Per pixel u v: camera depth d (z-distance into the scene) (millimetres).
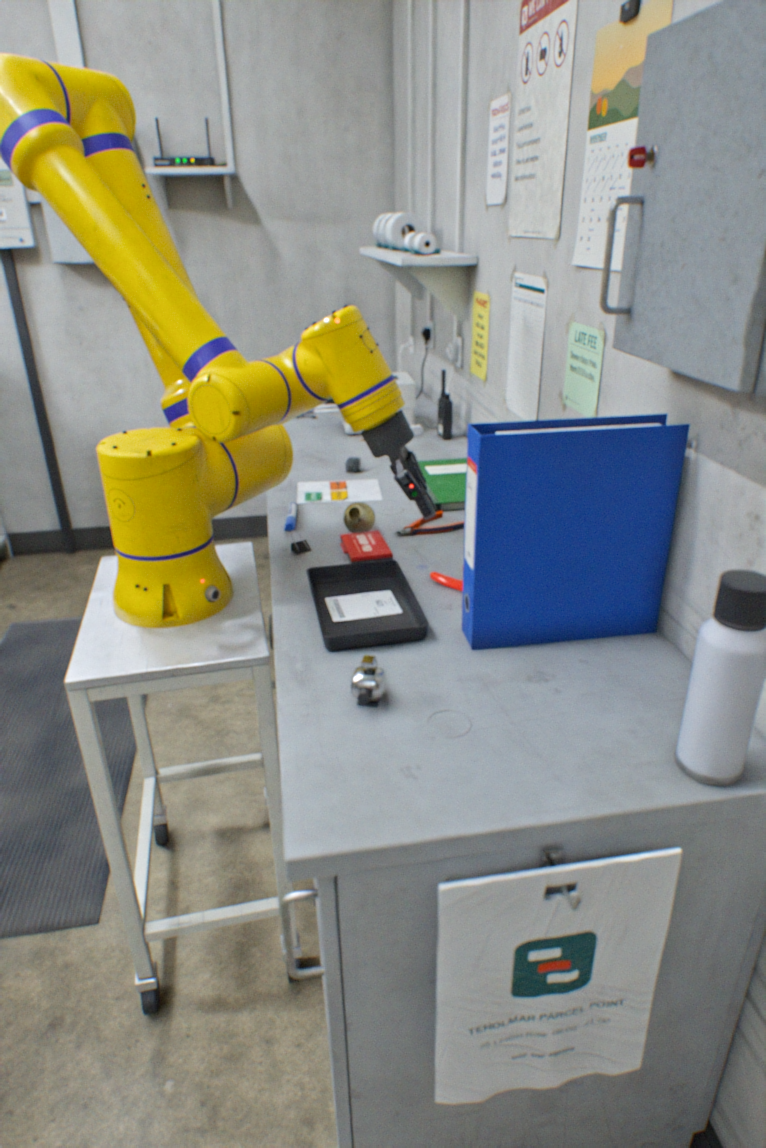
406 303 2841
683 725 816
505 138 1597
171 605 1200
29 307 2853
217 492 1203
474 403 2021
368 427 1146
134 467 1090
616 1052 895
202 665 1090
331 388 1124
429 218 2287
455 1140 994
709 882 853
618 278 1153
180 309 1060
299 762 851
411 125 2450
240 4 2565
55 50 2533
